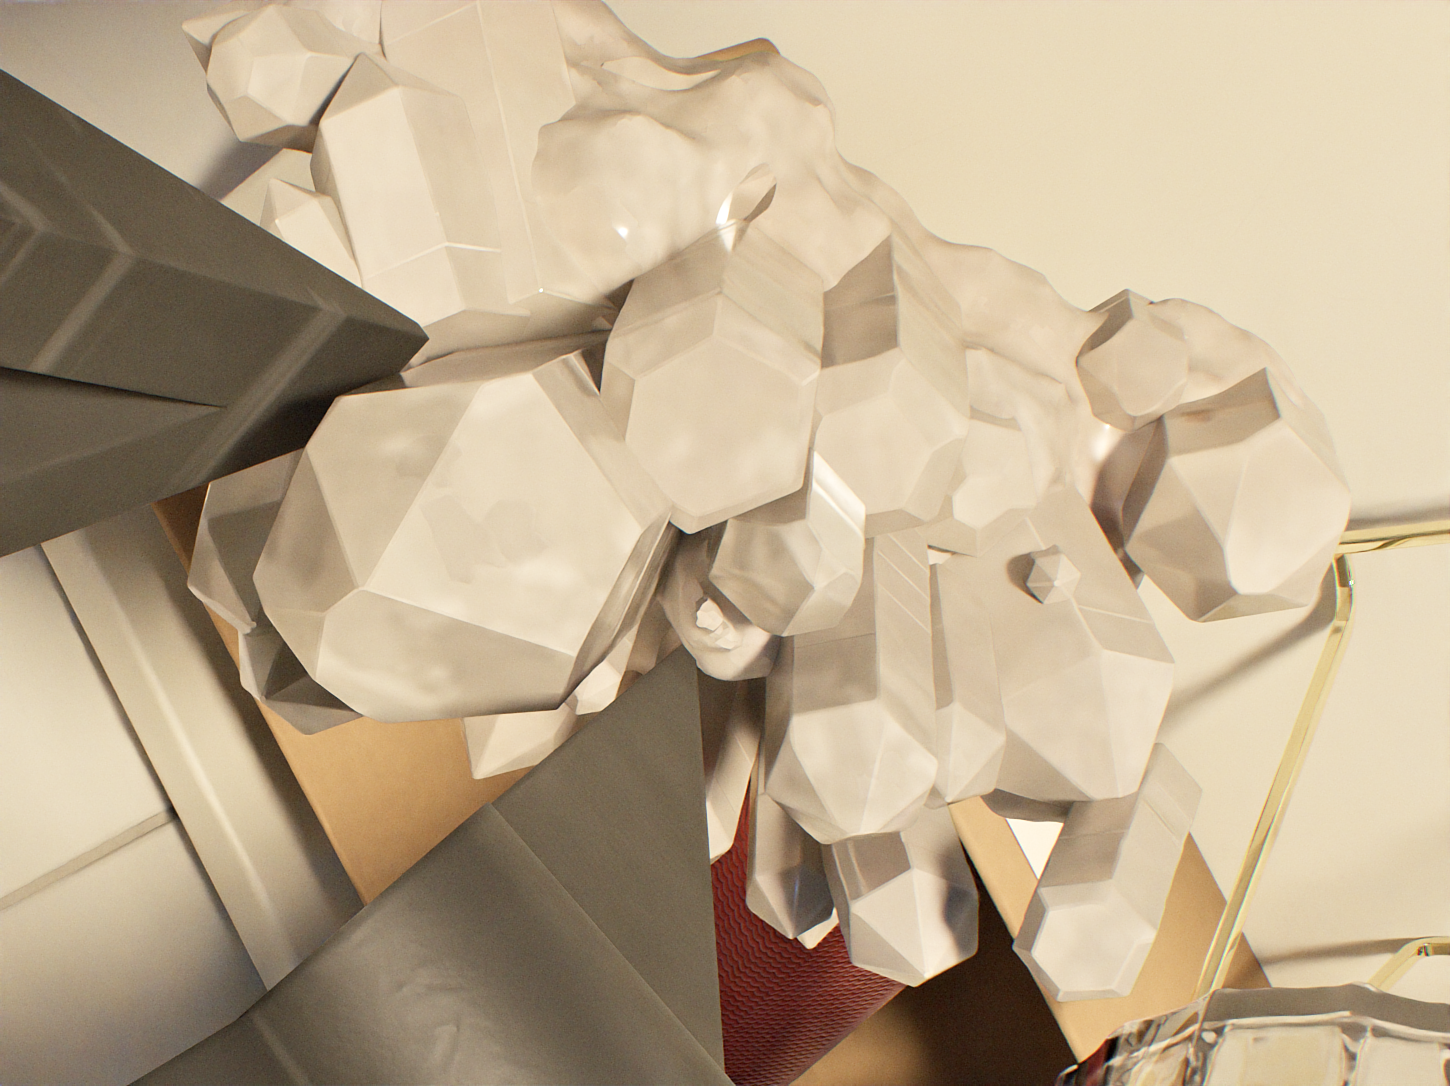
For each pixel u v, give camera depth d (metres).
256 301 0.144
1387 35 0.413
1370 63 0.416
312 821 0.639
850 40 0.482
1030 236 0.472
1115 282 0.463
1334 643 0.447
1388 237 0.425
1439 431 0.432
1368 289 0.431
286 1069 0.092
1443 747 0.453
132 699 0.627
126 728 0.655
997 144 0.469
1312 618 0.462
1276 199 0.436
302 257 0.155
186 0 0.745
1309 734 0.435
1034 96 0.460
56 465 0.147
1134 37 0.443
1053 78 0.456
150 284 0.134
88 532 0.620
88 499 0.154
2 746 0.629
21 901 0.621
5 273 0.124
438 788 0.602
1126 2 0.441
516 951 0.093
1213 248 0.448
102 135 0.140
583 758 0.130
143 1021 0.633
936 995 0.555
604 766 0.132
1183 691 0.486
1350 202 0.428
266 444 0.164
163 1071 0.088
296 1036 0.092
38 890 0.626
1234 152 0.438
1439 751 0.454
